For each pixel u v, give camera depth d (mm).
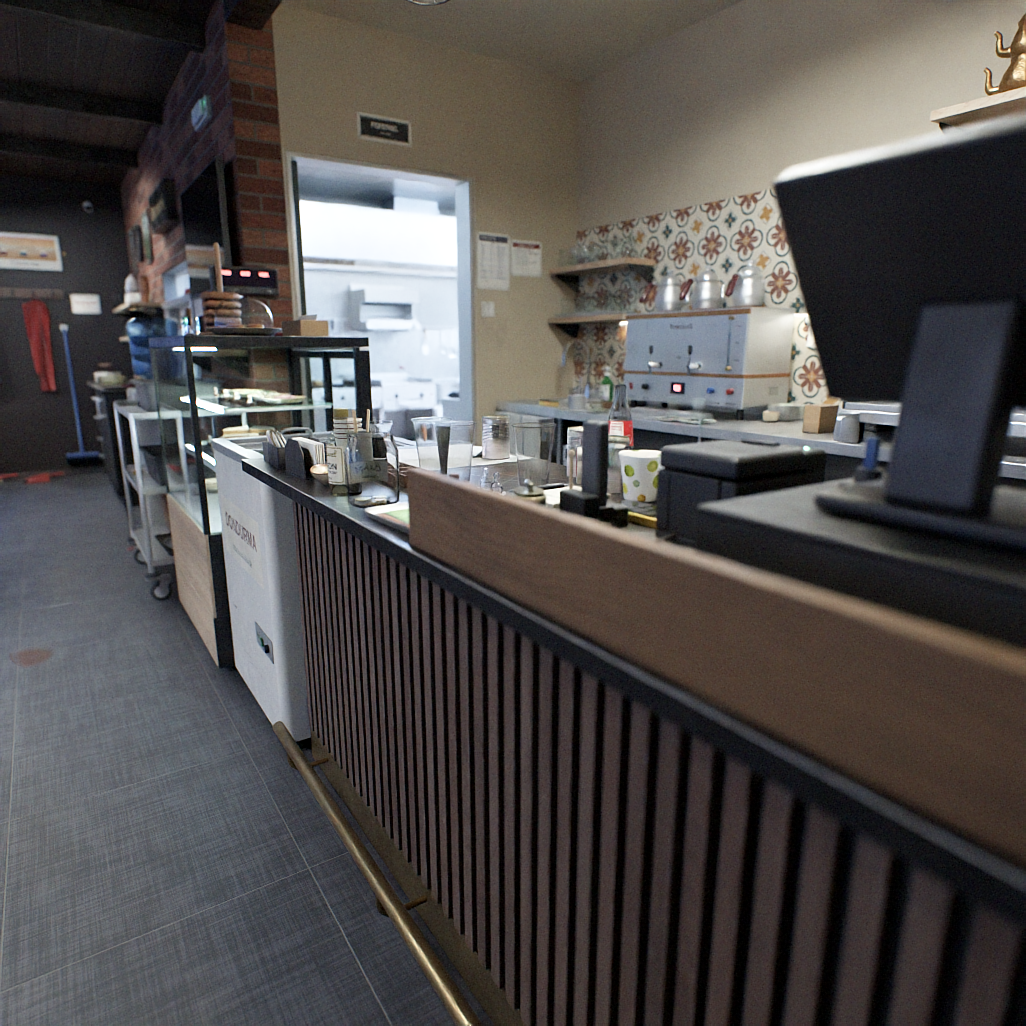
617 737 846
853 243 695
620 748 847
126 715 2361
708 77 3294
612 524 1118
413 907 1462
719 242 3360
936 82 2499
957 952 550
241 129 3118
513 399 4193
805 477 998
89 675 2651
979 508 646
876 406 2285
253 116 3134
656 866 816
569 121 4034
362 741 1663
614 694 840
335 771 1932
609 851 890
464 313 3981
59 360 6595
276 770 2052
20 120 4676
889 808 444
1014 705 386
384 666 1491
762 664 527
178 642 2948
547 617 760
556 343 4286
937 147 588
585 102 4006
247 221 3203
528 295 4109
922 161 601
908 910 561
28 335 6390
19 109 4462
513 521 792
